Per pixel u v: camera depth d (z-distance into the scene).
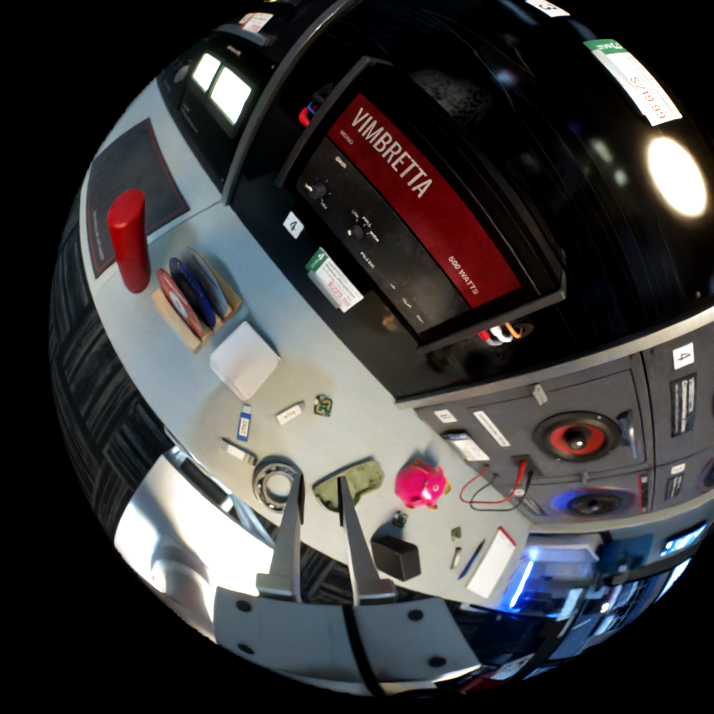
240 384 0.335
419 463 0.521
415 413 0.593
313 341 0.490
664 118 0.088
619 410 0.327
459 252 0.248
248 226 0.444
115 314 0.246
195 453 0.297
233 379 0.330
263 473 0.345
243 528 0.373
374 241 0.283
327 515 0.398
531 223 0.227
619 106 0.122
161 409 0.279
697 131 0.061
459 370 0.430
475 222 0.223
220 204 0.419
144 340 0.282
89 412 0.498
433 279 0.281
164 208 0.328
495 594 0.561
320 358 0.489
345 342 0.523
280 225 0.406
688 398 0.243
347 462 0.459
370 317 0.446
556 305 0.290
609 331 0.272
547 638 1.746
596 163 0.177
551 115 0.168
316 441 0.436
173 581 0.139
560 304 0.287
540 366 0.347
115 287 0.249
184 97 0.265
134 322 0.273
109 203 0.222
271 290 0.460
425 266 0.275
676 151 0.110
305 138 0.230
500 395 0.424
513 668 0.833
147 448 0.715
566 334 0.305
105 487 0.419
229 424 0.349
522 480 0.569
